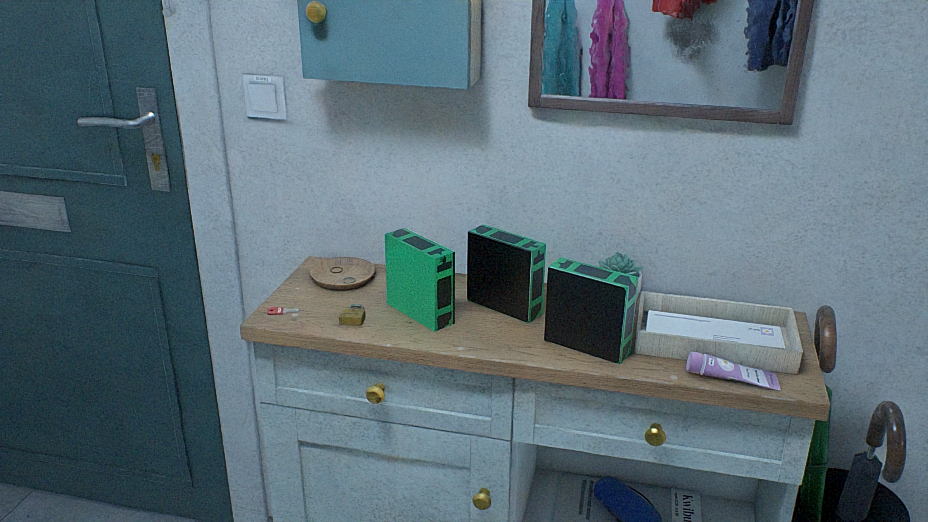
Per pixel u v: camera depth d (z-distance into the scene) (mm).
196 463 2052
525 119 1503
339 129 1598
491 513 1510
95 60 1654
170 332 1902
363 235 1680
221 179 1686
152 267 1834
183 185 1733
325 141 1615
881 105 1354
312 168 1645
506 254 1440
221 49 1588
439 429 1466
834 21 1320
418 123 1555
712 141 1441
